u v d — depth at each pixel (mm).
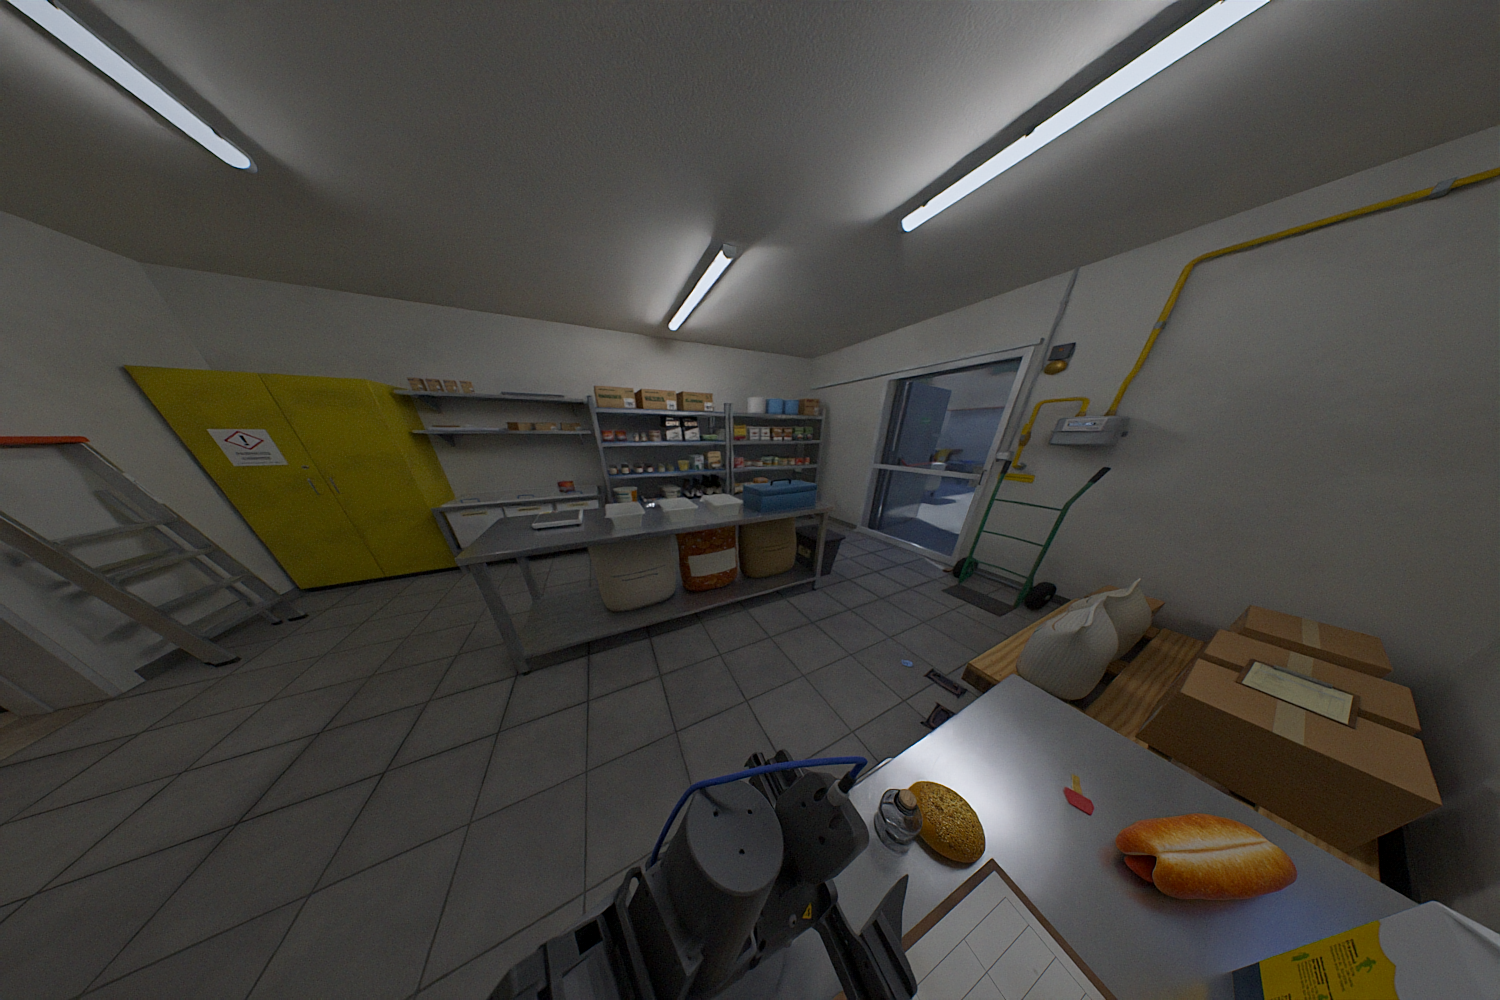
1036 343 1751
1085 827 331
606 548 1497
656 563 1584
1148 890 285
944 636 1611
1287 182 1047
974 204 1151
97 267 1418
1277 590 1268
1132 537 1595
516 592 2043
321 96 789
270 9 627
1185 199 1124
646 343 2716
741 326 2465
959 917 267
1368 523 1092
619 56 703
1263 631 1100
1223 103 798
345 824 830
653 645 1536
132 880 725
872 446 2943
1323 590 1184
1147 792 364
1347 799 684
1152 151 934
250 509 1754
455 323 2143
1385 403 1034
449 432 2123
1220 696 851
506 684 1294
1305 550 1201
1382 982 172
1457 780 767
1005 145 908
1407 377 1000
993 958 246
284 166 996
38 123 860
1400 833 775
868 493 3149
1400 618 1075
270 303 1778
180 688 1269
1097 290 1545
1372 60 706
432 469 2261
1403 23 642
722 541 1794
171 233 1334
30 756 1001
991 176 975
